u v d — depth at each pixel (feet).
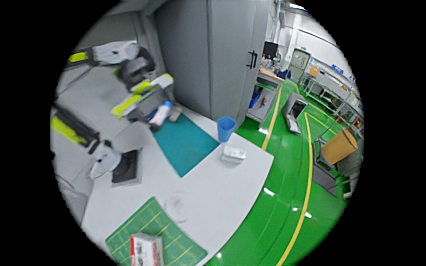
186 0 0.408
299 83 12.177
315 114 5.821
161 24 0.819
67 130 0.235
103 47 0.245
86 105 0.737
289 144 3.932
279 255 0.961
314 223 1.234
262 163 1.029
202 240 0.535
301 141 3.968
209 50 0.852
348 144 1.228
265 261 0.962
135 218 0.606
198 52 0.947
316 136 4.080
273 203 2.357
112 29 0.443
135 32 0.761
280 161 3.408
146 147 1.250
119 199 0.715
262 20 1.064
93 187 0.711
